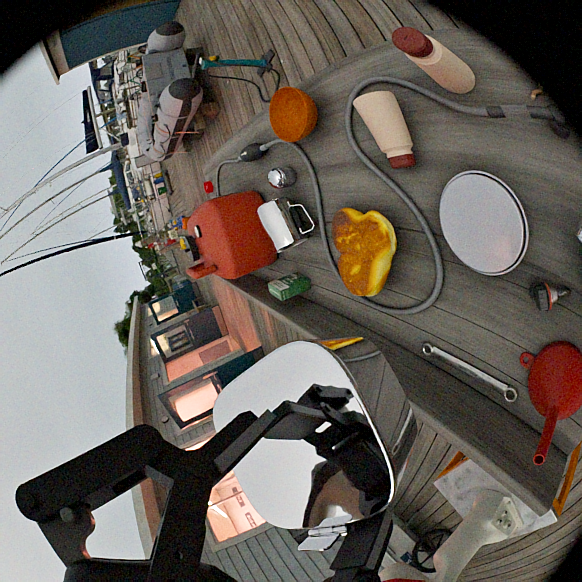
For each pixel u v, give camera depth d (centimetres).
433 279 30.1
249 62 92.0
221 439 8.7
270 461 11.1
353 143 28.4
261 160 54.1
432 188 22.8
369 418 8.3
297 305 66.0
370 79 17.2
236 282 94.8
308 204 48.3
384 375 11.9
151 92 127.2
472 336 26.8
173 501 5.8
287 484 10.5
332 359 9.3
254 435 9.0
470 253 20.3
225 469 7.4
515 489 13.7
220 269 67.4
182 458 7.4
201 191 380.9
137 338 837.1
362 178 32.4
